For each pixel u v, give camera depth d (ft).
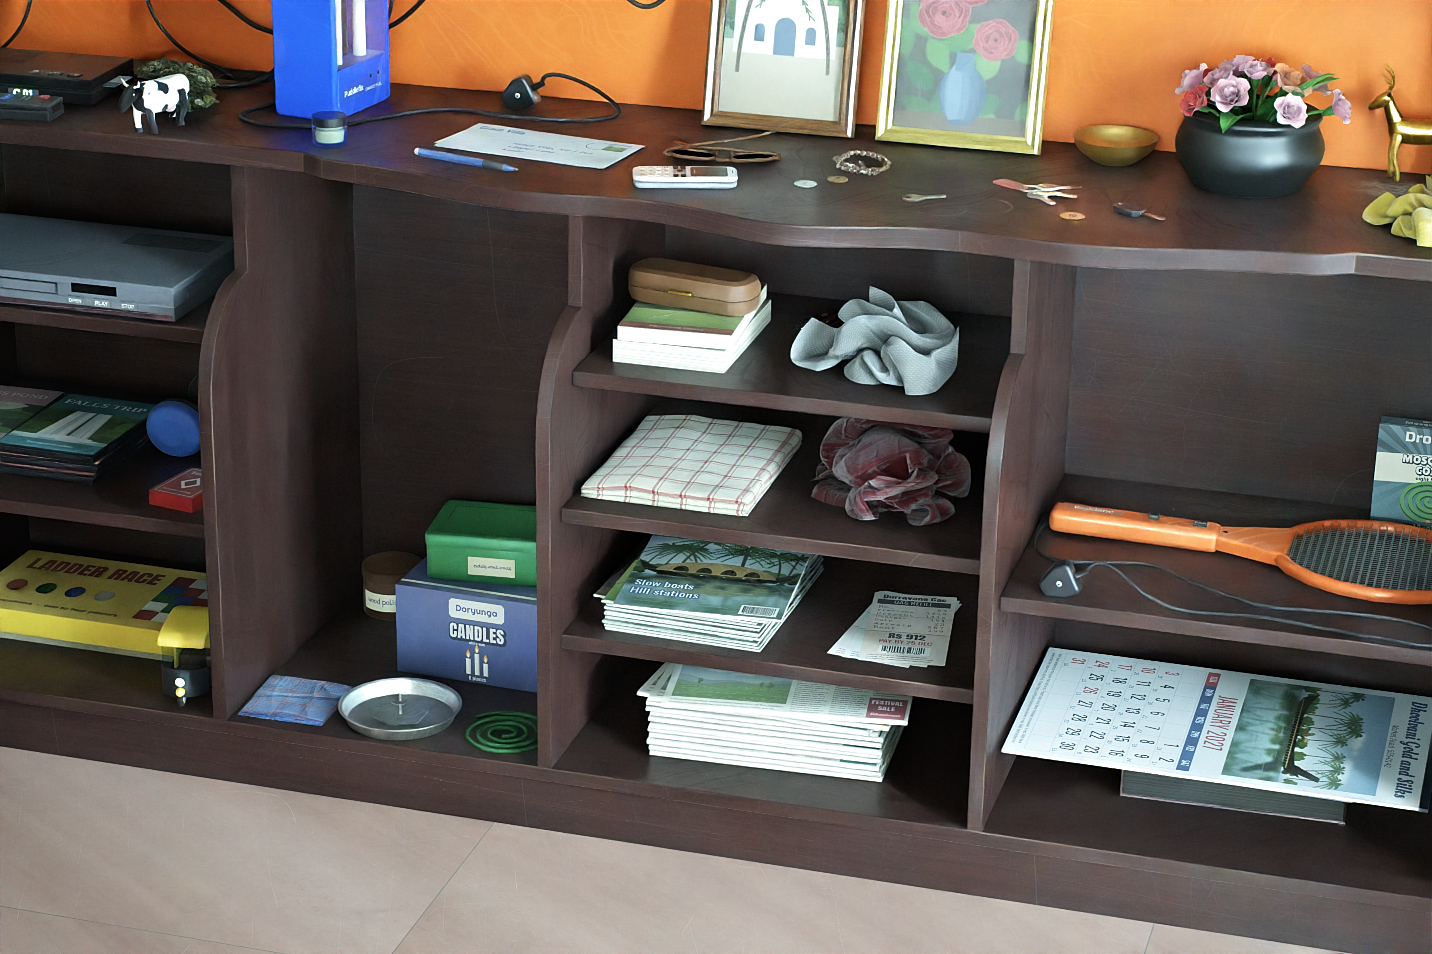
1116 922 11.556
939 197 11.284
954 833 11.615
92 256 12.438
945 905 11.658
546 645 11.836
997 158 11.811
